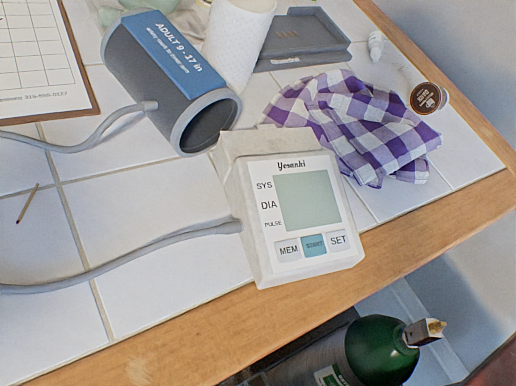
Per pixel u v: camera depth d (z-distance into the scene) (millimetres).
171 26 398
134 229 356
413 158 518
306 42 609
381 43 658
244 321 338
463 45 782
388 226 456
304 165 393
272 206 363
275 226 358
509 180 588
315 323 360
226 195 400
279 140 419
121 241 346
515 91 722
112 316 308
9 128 376
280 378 791
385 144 509
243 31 420
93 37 485
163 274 340
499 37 722
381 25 753
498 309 856
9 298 292
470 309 917
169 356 304
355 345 560
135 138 416
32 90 405
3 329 280
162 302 327
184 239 346
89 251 332
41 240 325
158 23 395
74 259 325
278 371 819
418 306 1038
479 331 910
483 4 730
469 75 788
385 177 504
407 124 527
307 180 388
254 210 355
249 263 364
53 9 487
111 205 363
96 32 492
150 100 379
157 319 318
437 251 458
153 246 338
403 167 521
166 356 304
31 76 415
